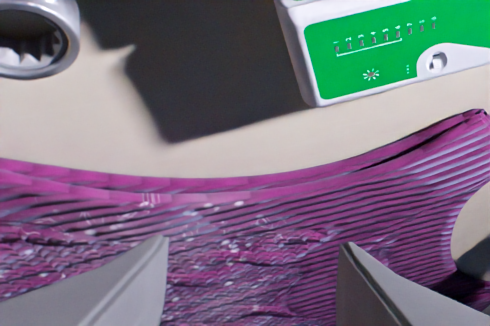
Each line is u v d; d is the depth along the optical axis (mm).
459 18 295
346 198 398
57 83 290
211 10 285
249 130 350
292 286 463
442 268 532
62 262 363
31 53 260
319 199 390
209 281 424
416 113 382
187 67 305
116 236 357
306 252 433
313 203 391
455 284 562
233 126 344
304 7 268
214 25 292
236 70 315
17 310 89
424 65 311
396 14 282
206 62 306
